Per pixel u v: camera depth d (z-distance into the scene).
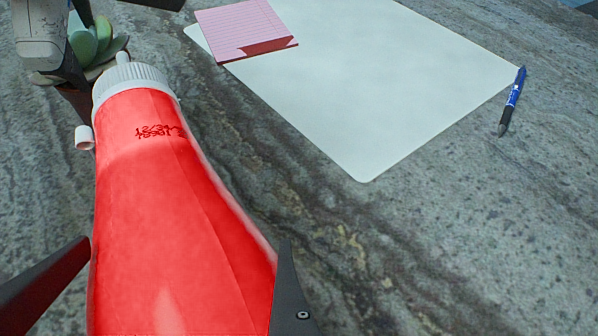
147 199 0.164
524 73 0.511
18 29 0.262
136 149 0.185
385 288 0.343
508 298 0.333
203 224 0.157
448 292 0.339
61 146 0.459
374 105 0.489
